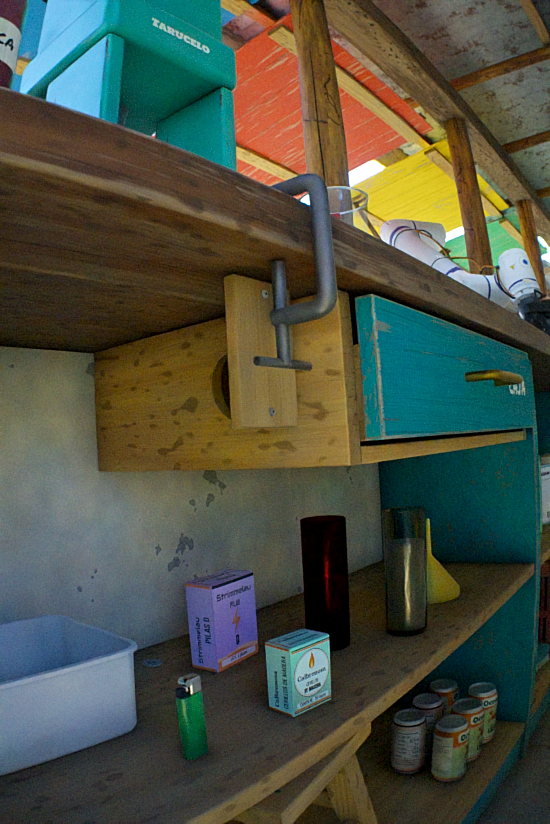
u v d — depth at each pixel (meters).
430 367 0.589
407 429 0.534
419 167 2.639
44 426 0.672
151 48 0.476
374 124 2.234
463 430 0.650
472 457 1.138
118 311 0.539
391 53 1.808
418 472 1.215
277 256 0.412
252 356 0.448
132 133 0.289
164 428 0.642
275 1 1.800
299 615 0.879
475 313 0.683
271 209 0.379
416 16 1.915
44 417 0.673
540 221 3.516
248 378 0.442
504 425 0.783
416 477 1.218
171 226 0.339
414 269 0.550
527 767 0.972
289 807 0.463
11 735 0.387
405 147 3.030
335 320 0.504
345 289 0.515
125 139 0.285
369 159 2.510
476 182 2.253
